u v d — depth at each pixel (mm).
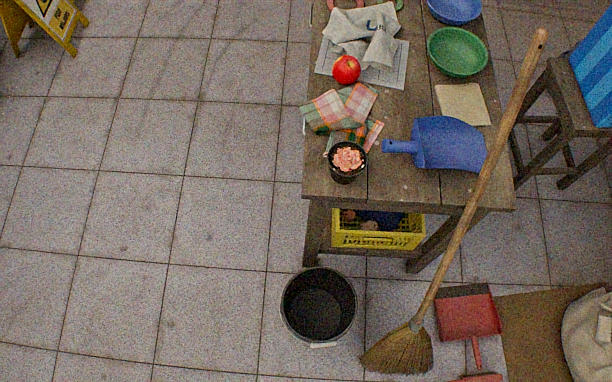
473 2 1220
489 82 1145
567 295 1692
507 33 2265
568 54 1893
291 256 1776
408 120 1095
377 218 1570
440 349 1623
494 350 1616
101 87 2119
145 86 2117
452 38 1174
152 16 2309
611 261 1750
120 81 2132
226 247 1792
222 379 1586
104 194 1887
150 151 1971
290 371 1598
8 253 1777
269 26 2268
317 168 1041
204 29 2263
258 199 1875
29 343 1628
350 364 1607
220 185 1902
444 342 1633
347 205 1134
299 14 2303
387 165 1044
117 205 1866
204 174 1923
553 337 1625
